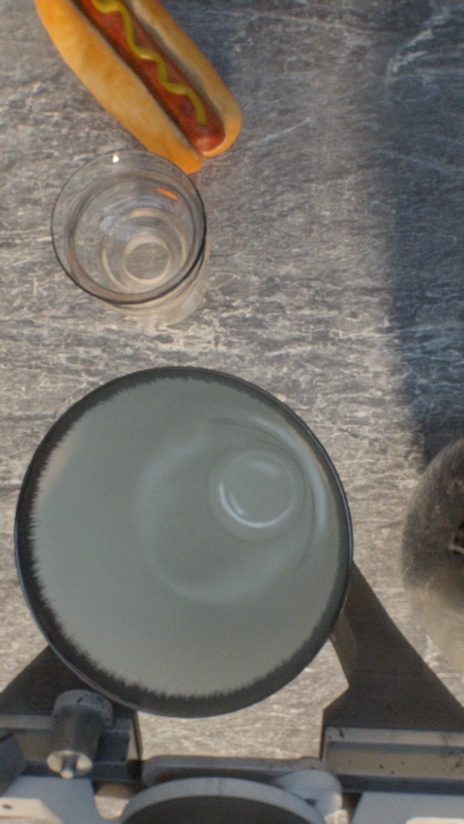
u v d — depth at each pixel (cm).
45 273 43.7
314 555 20.0
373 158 43.3
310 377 42.8
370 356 42.7
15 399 43.4
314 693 42.0
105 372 43.3
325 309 43.0
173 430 22.5
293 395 42.8
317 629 16.7
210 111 39.5
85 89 44.1
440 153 43.1
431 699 19.9
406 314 42.8
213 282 43.3
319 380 42.8
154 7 39.9
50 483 18.6
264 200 43.4
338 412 42.6
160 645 19.5
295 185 43.4
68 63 41.6
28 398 43.4
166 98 39.6
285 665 16.9
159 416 20.4
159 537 24.8
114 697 17.3
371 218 43.1
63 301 43.5
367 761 18.7
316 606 17.5
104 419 18.7
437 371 42.5
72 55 40.6
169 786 16.7
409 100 43.3
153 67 39.4
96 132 43.9
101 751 19.0
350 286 43.0
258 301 43.1
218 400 19.0
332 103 43.5
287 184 43.4
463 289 42.7
